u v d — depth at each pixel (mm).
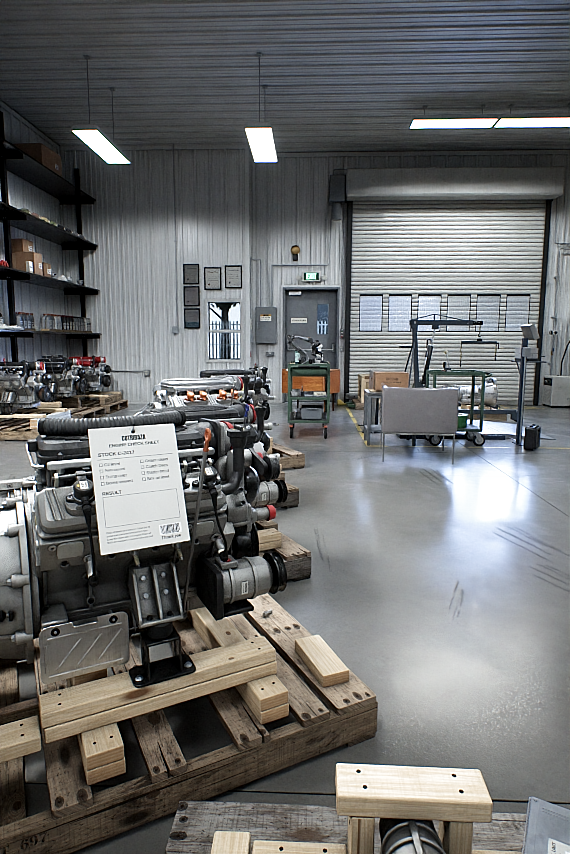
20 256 7555
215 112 8131
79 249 9678
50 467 1370
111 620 1427
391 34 6086
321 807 1216
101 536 1265
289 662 1966
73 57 6605
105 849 1261
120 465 1325
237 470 1506
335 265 10093
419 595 2531
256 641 1606
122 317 9947
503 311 10017
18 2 5535
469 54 6503
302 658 1775
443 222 9847
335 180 9535
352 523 3531
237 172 9520
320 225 10014
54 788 1265
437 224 9856
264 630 1964
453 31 6010
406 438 6539
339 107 7971
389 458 5507
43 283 8569
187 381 3730
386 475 4805
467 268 9945
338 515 3693
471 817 870
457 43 6258
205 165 9520
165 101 7805
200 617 1898
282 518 3626
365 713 1588
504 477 4749
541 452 5836
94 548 1368
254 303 10235
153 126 8693
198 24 5907
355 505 3920
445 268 9960
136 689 1388
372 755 1551
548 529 3432
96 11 5681
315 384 8889
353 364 10263
